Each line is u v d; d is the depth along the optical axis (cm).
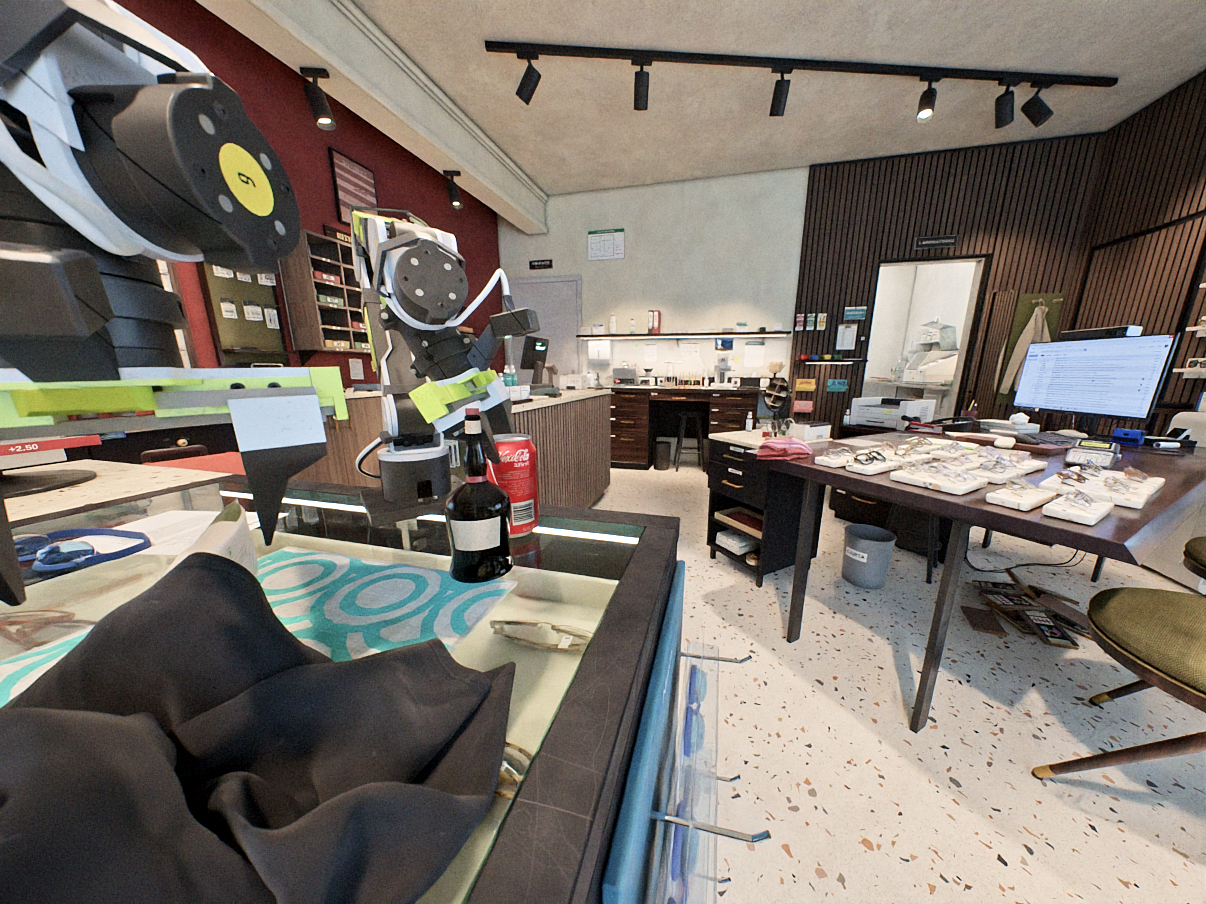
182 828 12.7
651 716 28.5
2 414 16.3
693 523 278.0
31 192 14.2
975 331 363.5
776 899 80.6
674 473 412.2
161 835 12.0
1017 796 100.4
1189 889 82.5
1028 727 119.9
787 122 305.0
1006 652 151.9
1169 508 96.6
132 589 56.7
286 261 235.5
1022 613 168.5
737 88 268.5
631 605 33.6
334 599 34.1
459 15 214.2
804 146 337.5
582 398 257.8
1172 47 232.8
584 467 272.2
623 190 416.0
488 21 217.8
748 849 89.0
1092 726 120.3
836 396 404.6
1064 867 86.0
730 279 408.6
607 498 331.0
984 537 240.6
